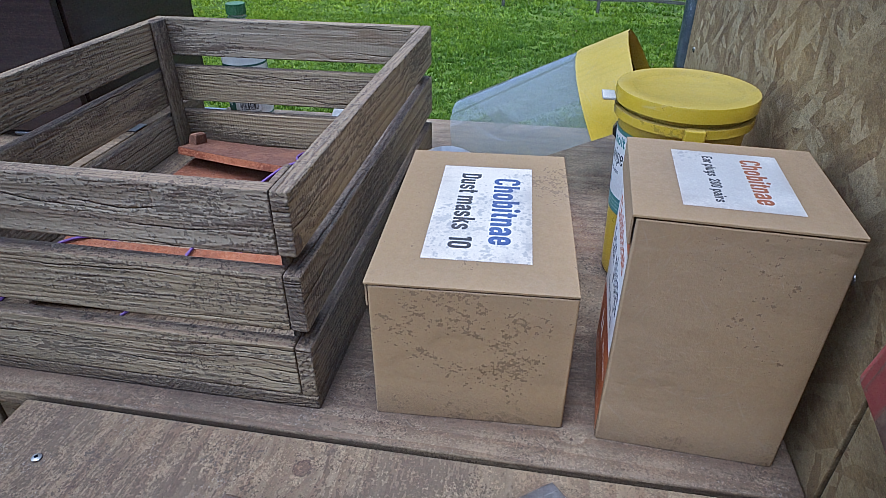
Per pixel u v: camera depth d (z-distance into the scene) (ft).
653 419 1.489
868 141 1.299
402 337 1.491
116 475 1.465
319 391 1.624
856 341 1.274
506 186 1.836
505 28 53.414
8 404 1.894
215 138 3.096
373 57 2.738
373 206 1.993
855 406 1.254
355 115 1.716
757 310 1.269
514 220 1.660
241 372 1.621
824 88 1.529
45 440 1.553
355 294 1.879
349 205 1.737
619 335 1.380
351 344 1.871
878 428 0.931
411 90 2.393
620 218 1.566
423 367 1.536
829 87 1.502
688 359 1.373
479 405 1.584
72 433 1.573
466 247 1.542
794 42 1.744
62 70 2.264
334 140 1.561
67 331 1.654
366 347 1.860
